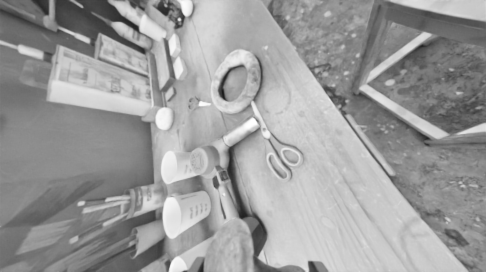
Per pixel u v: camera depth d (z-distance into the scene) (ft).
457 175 2.154
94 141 1.902
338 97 3.114
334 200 0.723
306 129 0.850
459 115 2.206
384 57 2.754
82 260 1.250
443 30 1.003
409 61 2.558
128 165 2.038
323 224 0.739
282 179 0.856
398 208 0.596
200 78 1.661
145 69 2.274
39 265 1.319
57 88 1.447
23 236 1.332
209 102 1.490
